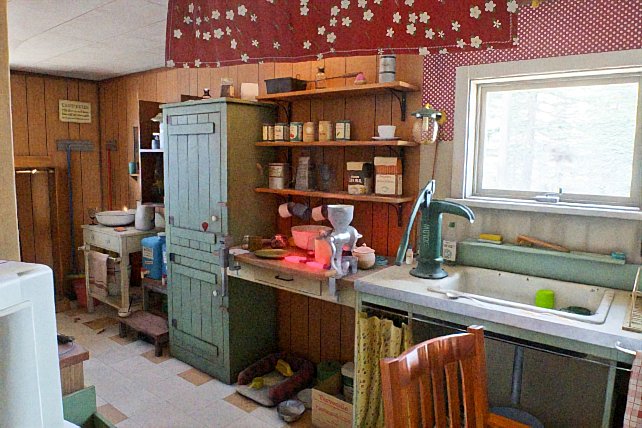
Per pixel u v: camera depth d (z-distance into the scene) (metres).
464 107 2.132
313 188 2.610
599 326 1.385
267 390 2.614
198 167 2.769
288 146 2.834
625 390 1.818
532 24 1.927
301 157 2.612
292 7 0.618
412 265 2.173
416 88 2.242
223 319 2.743
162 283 3.260
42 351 0.495
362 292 1.907
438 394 1.298
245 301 2.810
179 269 2.969
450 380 1.327
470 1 0.539
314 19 0.608
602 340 1.339
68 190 4.200
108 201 4.401
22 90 3.816
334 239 1.972
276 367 2.837
